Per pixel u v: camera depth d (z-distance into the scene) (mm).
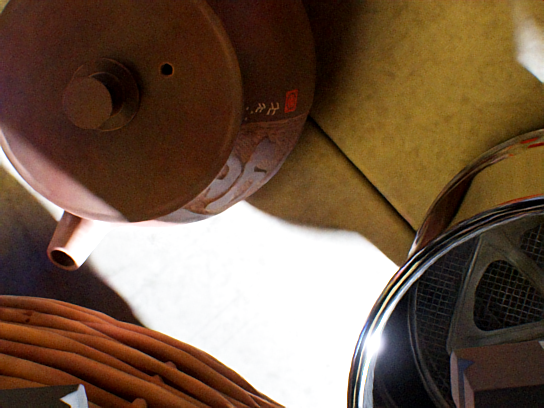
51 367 358
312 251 441
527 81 414
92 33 354
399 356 379
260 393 397
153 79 353
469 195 357
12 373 355
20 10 360
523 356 145
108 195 366
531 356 145
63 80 358
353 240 437
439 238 307
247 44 359
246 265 446
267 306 448
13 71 363
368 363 318
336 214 436
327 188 435
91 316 393
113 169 362
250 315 450
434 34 416
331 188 434
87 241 381
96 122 344
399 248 434
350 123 428
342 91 426
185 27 350
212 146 357
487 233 381
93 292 460
